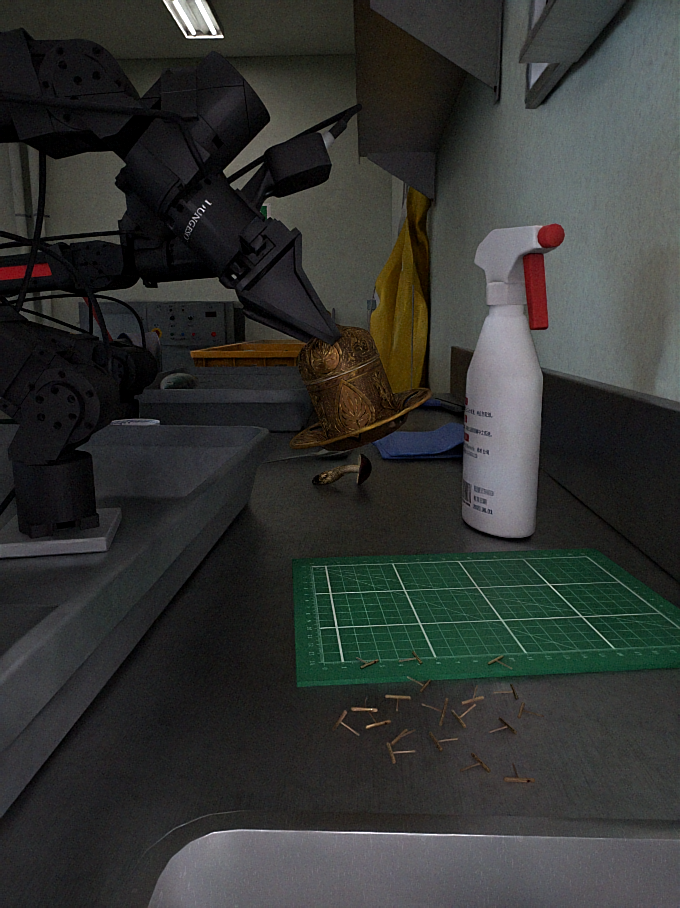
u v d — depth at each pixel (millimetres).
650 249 559
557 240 483
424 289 2506
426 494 699
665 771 268
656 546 493
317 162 497
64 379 505
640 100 580
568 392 706
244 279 454
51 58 462
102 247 868
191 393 1061
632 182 597
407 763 274
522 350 530
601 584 450
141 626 365
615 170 638
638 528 525
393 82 1583
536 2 866
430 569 479
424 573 472
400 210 4479
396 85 1603
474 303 1455
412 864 184
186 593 447
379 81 1575
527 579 460
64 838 235
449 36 1171
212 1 4735
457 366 1549
